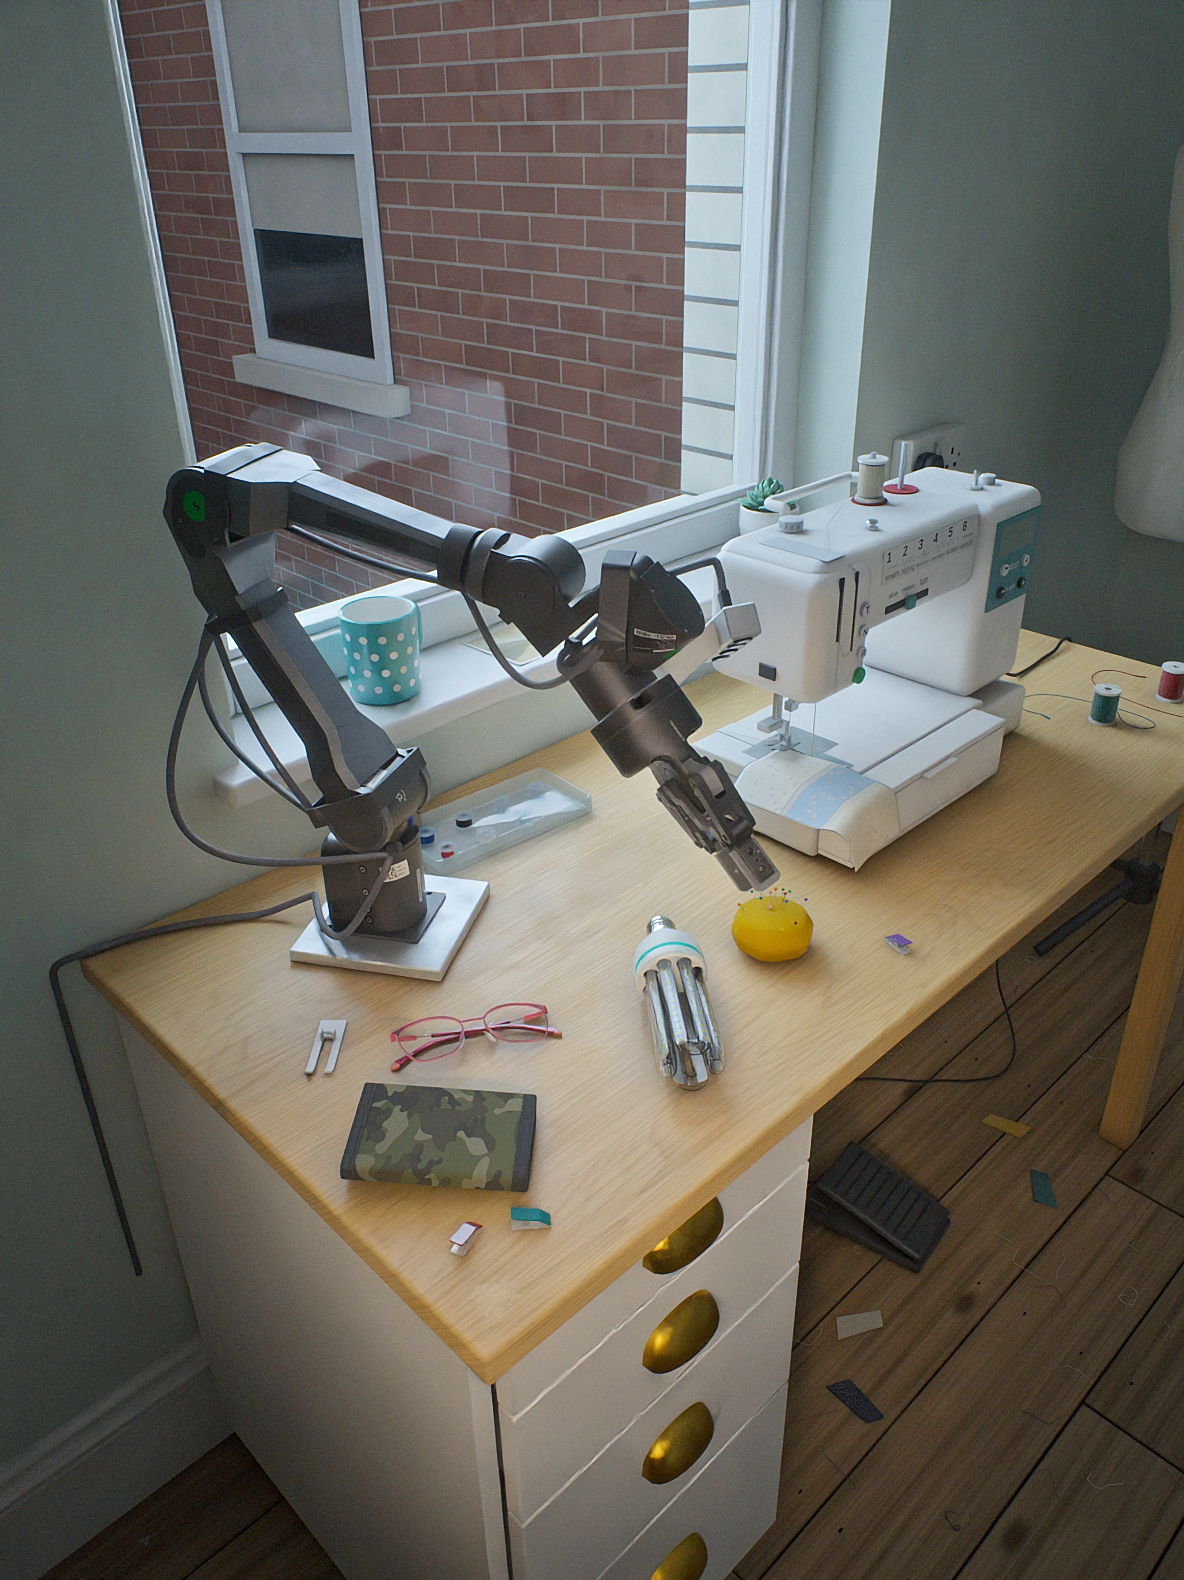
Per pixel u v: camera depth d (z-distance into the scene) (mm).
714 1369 1059
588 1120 913
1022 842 1244
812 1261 1688
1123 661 1640
